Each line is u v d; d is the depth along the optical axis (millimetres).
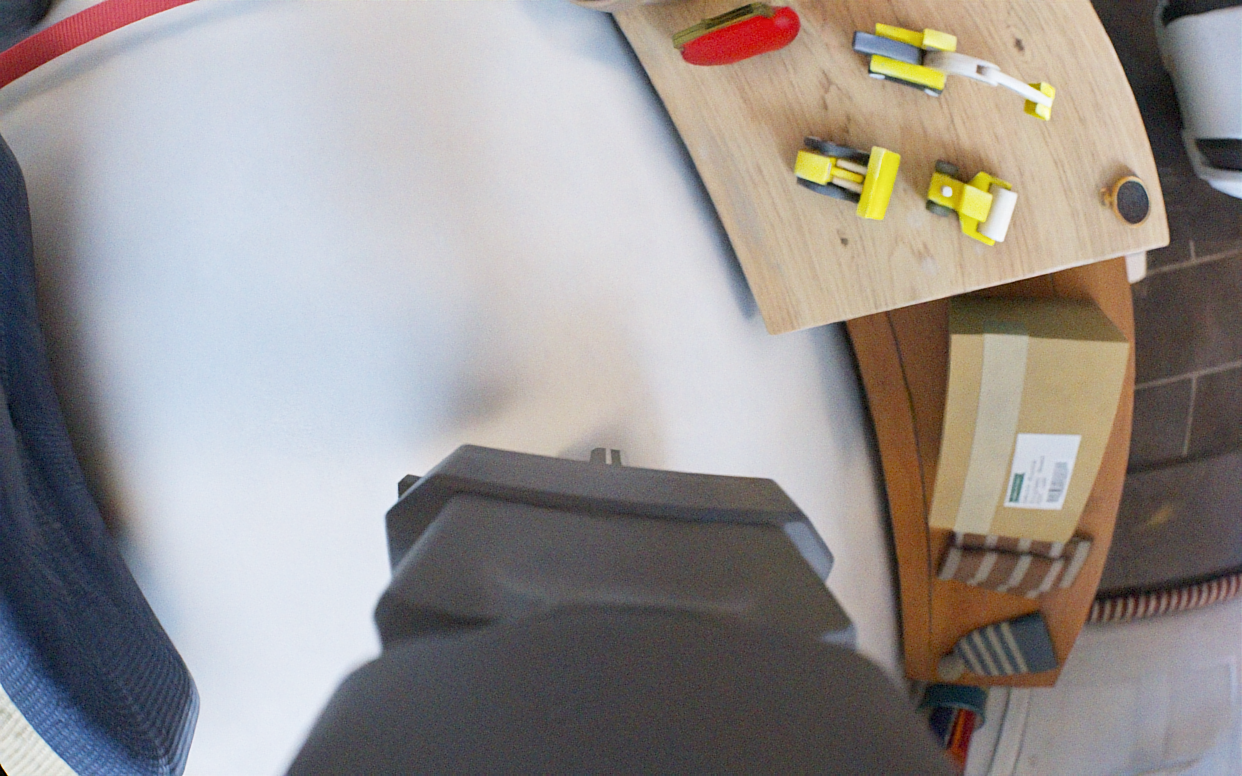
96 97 59
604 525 83
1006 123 164
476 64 233
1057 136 142
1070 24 94
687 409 314
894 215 250
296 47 148
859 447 560
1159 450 416
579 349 257
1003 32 133
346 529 153
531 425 227
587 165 286
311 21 152
